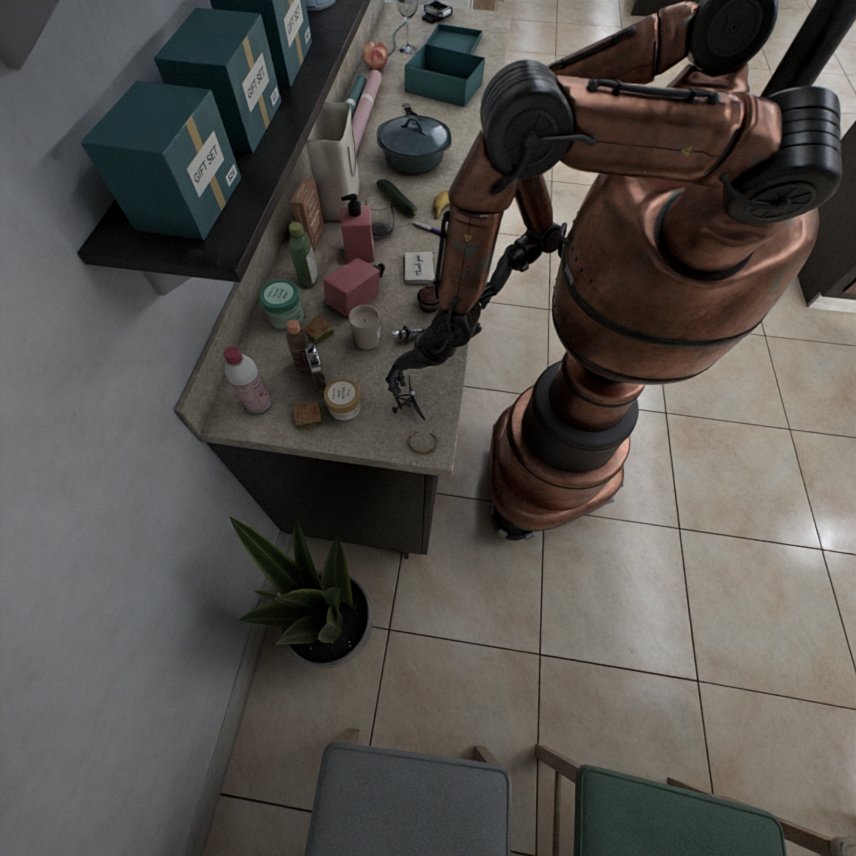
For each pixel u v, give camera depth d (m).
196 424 1.032
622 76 0.802
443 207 1.426
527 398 1.587
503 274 1.120
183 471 1.038
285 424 1.070
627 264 0.788
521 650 1.666
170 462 0.984
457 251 0.651
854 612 1.740
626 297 0.825
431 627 1.699
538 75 0.500
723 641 1.687
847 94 3.461
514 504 1.654
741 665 1.651
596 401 1.203
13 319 0.601
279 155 0.797
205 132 0.654
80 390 0.722
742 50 0.726
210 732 1.363
